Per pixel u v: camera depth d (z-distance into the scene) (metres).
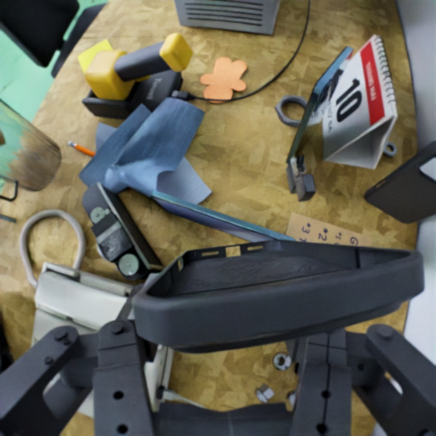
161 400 0.286
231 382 0.293
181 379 0.298
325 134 0.354
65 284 0.281
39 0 0.691
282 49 0.409
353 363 0.069
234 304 0.051
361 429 0.259
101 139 0.354
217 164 0.364
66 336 0.070
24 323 0.329
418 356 0.058
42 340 0.067
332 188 0.342
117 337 0.073
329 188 0.343
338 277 0.053
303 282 0.053
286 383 0.287
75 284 0.282
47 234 0.360
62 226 0.361
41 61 0.790
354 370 0.070
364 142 0.354
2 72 1.540
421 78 0.355
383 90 0.237
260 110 0.380
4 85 1.488
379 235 0.321
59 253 0.351
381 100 0.239
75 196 0.371
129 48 0.440
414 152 0.345
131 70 0.309
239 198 0.349
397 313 0.294
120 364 0.058
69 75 0.439
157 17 0.458
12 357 0.312
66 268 0.311
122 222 0.291
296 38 0.415
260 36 0.421
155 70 0.301
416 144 0.348
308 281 0.053
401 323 0.290
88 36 0.466
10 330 0.328
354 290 0.052
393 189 0.267
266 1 0.341
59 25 0.828
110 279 0.325
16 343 0.322
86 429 0.285
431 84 0.324
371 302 0.052
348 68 0.308
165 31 0.443
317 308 0.052
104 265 0.342
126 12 0.475
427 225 0.305
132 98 0.377
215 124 0.380
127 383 0.052
